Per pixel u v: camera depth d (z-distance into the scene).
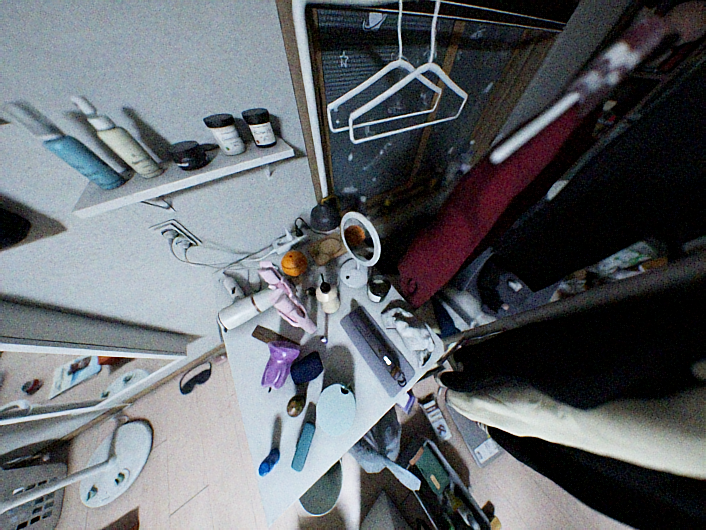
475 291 1.134
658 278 0.210
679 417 0.138
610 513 0.225
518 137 0.161
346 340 0.527
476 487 0.789
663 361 0.152
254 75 0.387
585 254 0.254
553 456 0.309
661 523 0.196
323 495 0.684
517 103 1.180
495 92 1.137
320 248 0.729
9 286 0.380
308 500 0.645
